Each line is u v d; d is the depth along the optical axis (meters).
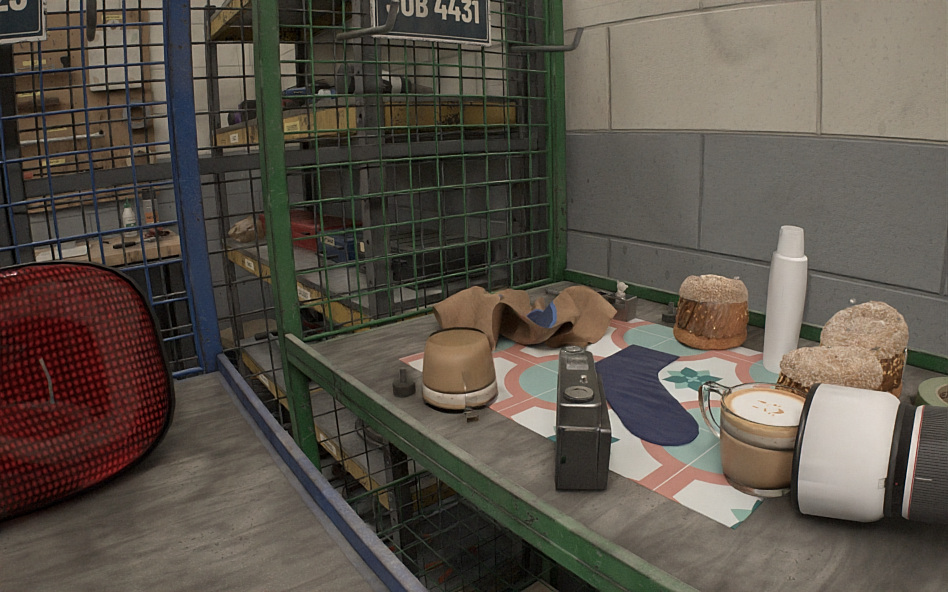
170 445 0.506
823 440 0.336
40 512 0.384
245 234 1.898
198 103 2.416
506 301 0.717
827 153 0.739
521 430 0.537
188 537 0.376
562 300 0.770
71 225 2.164
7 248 0.529
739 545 0.354
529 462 0.481
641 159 1.012
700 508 0.399
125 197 2.275
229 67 2.469
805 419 0.351
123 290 0.455
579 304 0.784
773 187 0.820
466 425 0.550
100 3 2.042
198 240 0.656
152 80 0.687
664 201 0.990
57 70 0.526
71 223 2.162
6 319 0.411
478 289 0.802
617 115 1.034
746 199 0.861
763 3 0.762
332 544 0.378
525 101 1.189
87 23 0.431
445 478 0.480
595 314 0.776
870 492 0.311
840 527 0.355
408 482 1.089
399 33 0.794
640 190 1.027
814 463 0.336
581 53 1.070
